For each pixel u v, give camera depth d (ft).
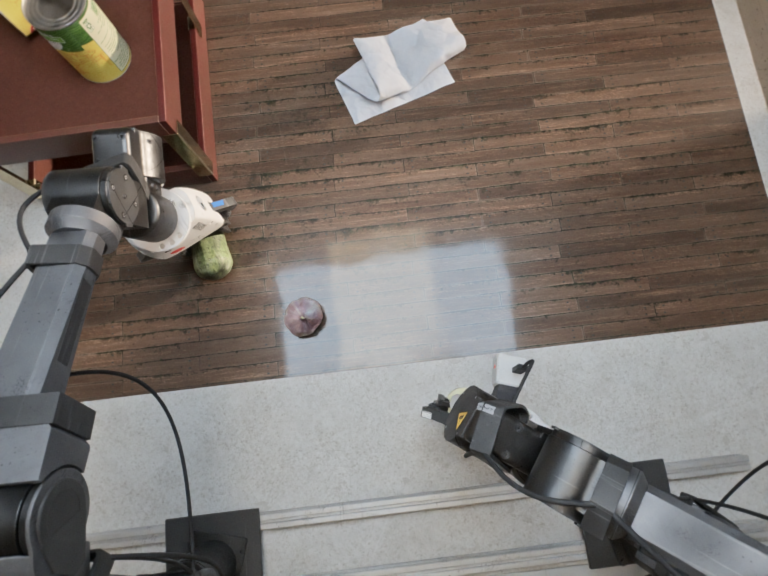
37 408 1.061
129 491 2.291
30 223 2.552
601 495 1.154
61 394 1.084
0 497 0.991
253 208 2.559
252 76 2.711
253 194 2.574
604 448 2.318
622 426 2.338
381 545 2.240
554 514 2.262
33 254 1.282
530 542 2.239
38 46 2.238
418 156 2.612
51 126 2.159
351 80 2.631
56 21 1.894
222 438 2.336
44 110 2.174
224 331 2.433
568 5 2.790
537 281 2.475
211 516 2.187
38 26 1.889
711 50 2.729
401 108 2.668
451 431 1.493
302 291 2.471
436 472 2.301
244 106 2.675
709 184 2.573
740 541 1.062
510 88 2.689
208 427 2.346
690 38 2.744
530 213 2.546
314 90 2.692
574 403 2.360
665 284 2.469
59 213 1.337
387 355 2.406
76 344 1.242
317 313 2.337
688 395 2.365
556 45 2.740
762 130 2.636
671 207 2.549
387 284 2.476
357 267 2.494
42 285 1.251
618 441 2.324
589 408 2.355
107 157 1.585
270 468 2.308
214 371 2.395
